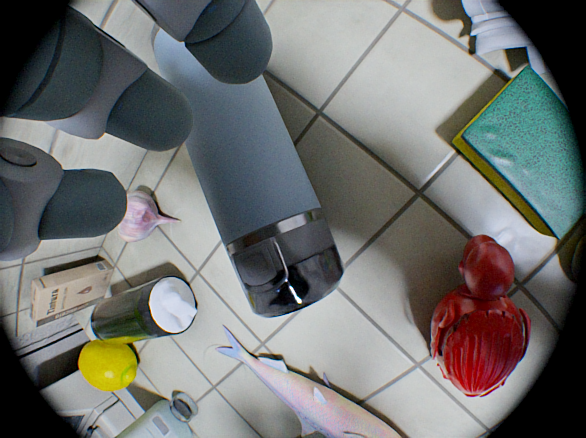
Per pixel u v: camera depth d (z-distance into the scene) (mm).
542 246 175
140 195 287
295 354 267
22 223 56
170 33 57
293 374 258
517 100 148
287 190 170
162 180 309
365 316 235
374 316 232
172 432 322
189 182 294
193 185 292
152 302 257
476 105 184
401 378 227
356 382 245
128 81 64
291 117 241
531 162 149
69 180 67
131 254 346
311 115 233
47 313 298
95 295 363
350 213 230
